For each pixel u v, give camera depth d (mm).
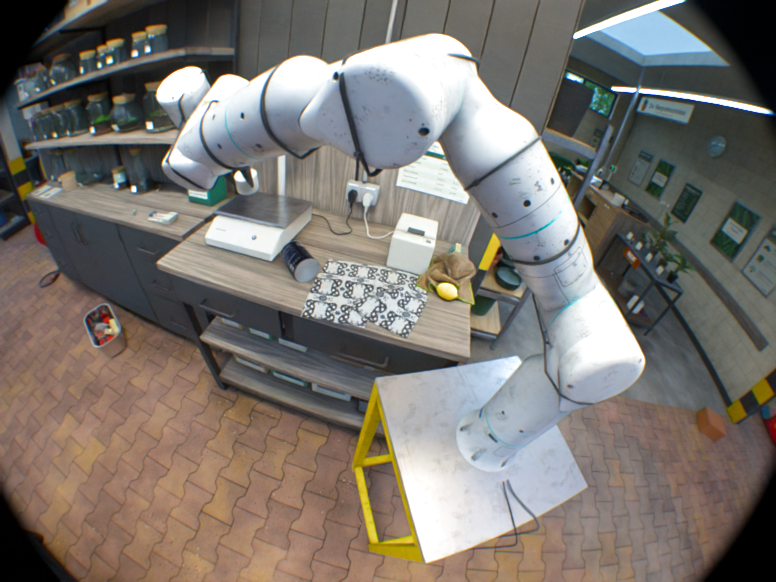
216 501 993
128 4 559
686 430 1542
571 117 1039
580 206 3857
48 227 1260
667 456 1369
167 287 1225
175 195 1218
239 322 910
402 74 155
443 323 841
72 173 1150
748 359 1613
